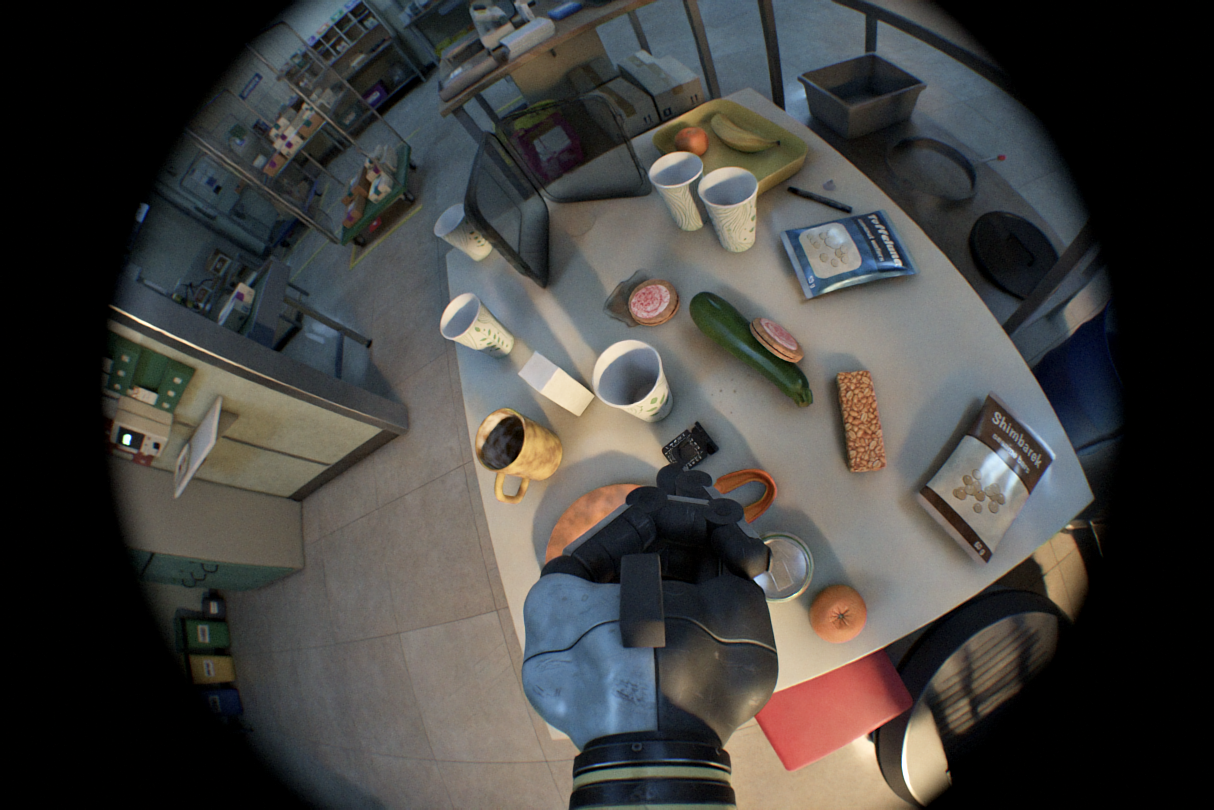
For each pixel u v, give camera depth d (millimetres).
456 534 1451
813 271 462
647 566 133
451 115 3000
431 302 1989
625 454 508
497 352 622
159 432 893
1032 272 697
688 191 498
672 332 540
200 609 2021
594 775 95
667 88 1352
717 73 1822
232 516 1491
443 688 1251
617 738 106
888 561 350
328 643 1552
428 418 1709
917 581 330
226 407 1112
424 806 1078
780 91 1119
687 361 518
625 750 98
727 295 526
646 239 612
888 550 354
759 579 305
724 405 480
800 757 493
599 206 679
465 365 672
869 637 331
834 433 419
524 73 1768
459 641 1295
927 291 418
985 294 764
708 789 85
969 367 371
